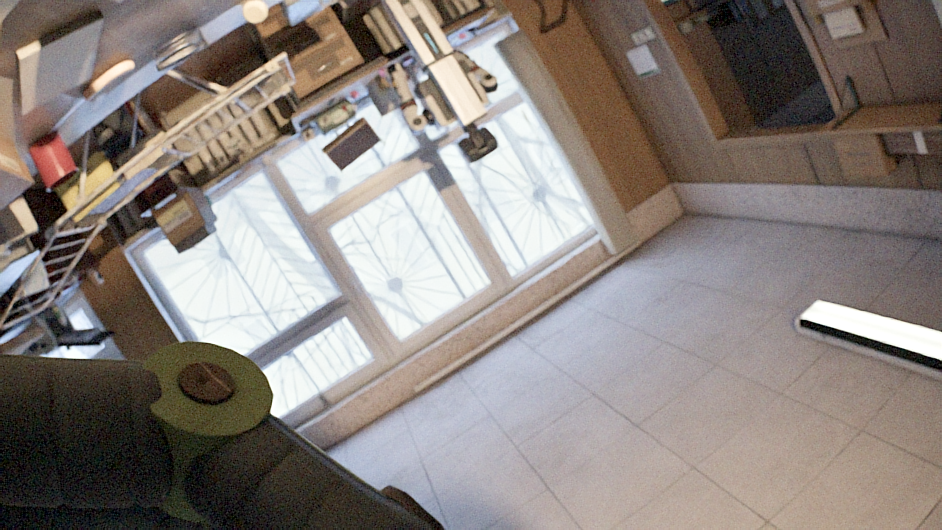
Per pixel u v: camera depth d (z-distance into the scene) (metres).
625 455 2.555
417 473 3.442
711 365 2.775
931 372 1.706
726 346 2.837
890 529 1.339
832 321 2.311
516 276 4.772
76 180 1.727
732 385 2.535
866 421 1.796
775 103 4.944
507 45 4.286
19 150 0.964
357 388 4.623
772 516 1.733
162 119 4.081
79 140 3.232
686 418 2.534
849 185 2.838
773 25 4.848
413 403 4.452
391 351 4.638
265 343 4.434
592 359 3.559
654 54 3.917
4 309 3.839
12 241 1.202
